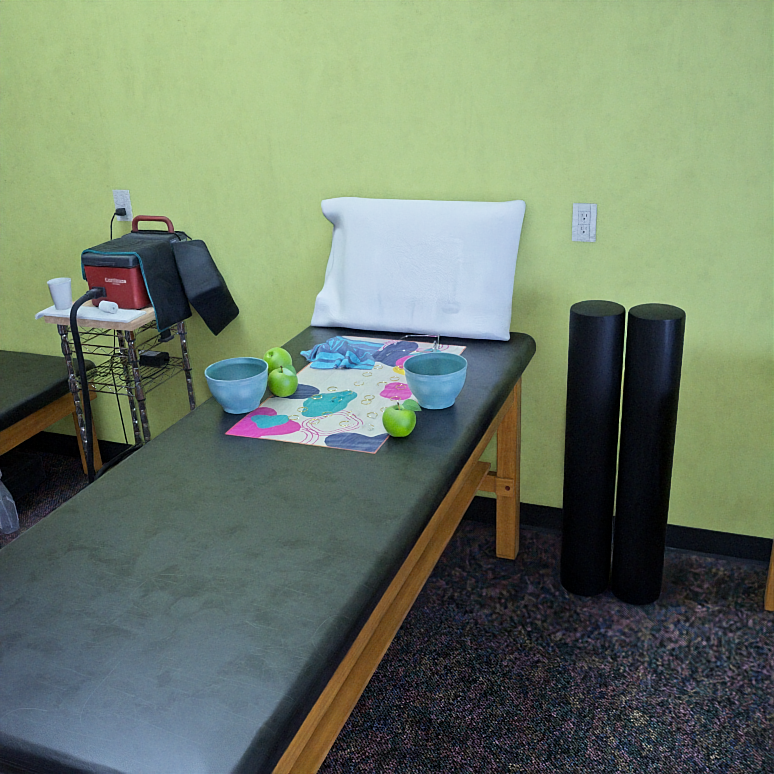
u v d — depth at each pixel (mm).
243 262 3055
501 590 2714
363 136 2718
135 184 3097
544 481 2947
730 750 2075
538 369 2801
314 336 2733
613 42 2355
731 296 2495
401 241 2654
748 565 2769
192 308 3212
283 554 1601
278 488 1834
